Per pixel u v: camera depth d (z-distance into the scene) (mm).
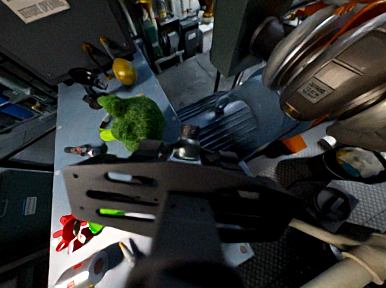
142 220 71
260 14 431
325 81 294
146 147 96
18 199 916
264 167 881
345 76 268
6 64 1186
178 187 62
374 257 263
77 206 66
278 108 559
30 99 1587
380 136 291
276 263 768
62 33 297
